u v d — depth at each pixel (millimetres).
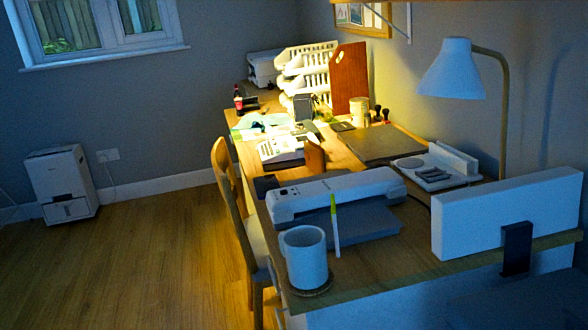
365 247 915
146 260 2341
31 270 2387
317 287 798
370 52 1847
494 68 1085
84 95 2843
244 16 2906
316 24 2572
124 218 2856
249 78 2754
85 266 2359
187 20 2833
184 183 3187
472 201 802
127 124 2967
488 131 1157
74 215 2835
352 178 1082
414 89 1522
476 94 760
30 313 2030
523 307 724
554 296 739
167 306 1958
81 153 2863
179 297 2008
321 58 1905
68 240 2663
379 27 1678
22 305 2096
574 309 706
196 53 2915
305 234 838
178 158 3129
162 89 2943
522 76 995
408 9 1442
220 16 2872
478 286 876
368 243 927
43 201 2759
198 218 2729
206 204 2905
